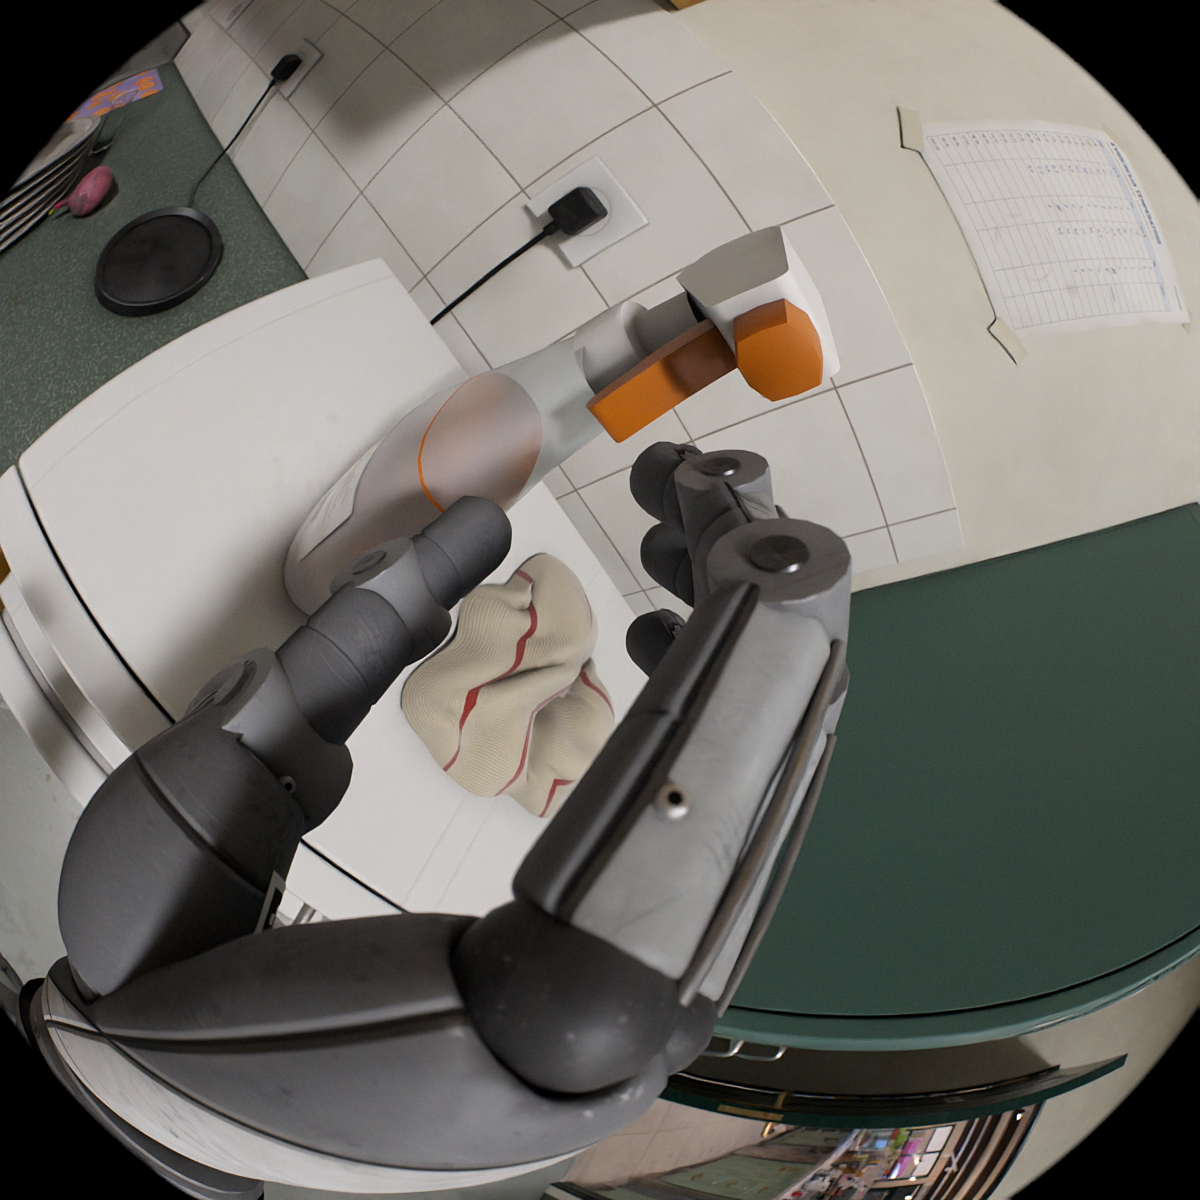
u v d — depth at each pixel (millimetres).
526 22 199
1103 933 121
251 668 63
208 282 359
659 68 226
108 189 159
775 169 271
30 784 473
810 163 261
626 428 120
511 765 292
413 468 160
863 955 241
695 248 347
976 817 263
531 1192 979
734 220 317
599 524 588
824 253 308
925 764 325
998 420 336
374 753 260
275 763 58
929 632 416
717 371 112
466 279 431
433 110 292
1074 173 116
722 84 224
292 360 253
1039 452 329
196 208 318
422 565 90
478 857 295
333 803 66
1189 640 180
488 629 316
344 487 193
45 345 184
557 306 426
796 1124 617
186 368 193
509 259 381
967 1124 2490
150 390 174
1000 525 397
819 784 66
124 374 158
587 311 421
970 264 258
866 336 342
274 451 241
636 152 297
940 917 227
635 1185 1329
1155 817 140
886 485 423
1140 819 151
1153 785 156
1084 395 266
